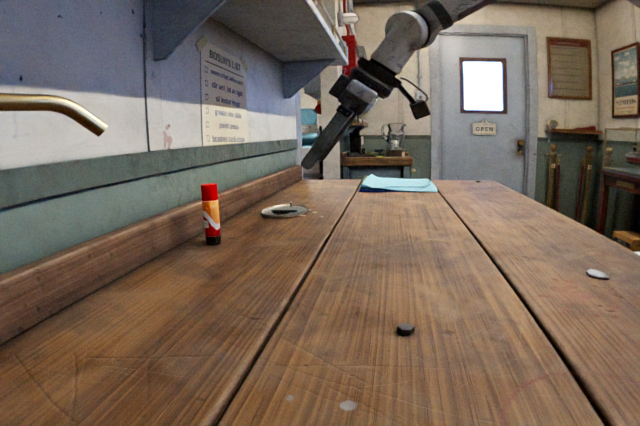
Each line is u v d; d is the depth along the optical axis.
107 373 0.223
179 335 0.277
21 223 0.289
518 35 2.924
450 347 0.251
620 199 2.630
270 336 0.288
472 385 0.207
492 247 0.471
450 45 3.085
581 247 0.449
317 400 0.203
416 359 0.240
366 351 0.253
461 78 3.127
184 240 0.534
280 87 1.064
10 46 0.260
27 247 0.295
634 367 0.197
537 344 0.243
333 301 0.337
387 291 0.354
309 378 0.225
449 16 0.476
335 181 1.187
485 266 0.406
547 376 0.205
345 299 0.340
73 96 0.341
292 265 0.433
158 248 0.469
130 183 0.443
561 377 0.202
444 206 0.753
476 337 0.261
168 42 0.458
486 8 2.913
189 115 0.577
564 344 0.237
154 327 0.288
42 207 0.312
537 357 0.227
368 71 0.524
